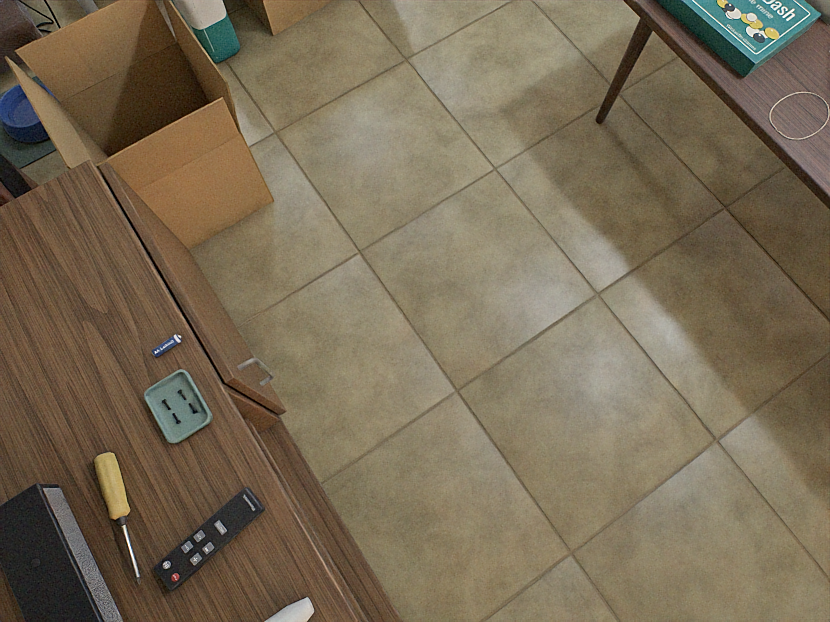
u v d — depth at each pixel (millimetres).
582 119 1694
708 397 1451
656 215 1601
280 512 879
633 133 1679
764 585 1322
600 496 1381
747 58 1165
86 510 880
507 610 1308
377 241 1581
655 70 1747
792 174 1638
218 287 1540
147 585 849
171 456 904
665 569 1333
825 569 1332
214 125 1227
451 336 1499
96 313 974
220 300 1529
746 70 1183
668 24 1238
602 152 1660
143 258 1004
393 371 1472
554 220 1597
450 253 1568
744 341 1493
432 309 1521
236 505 864
